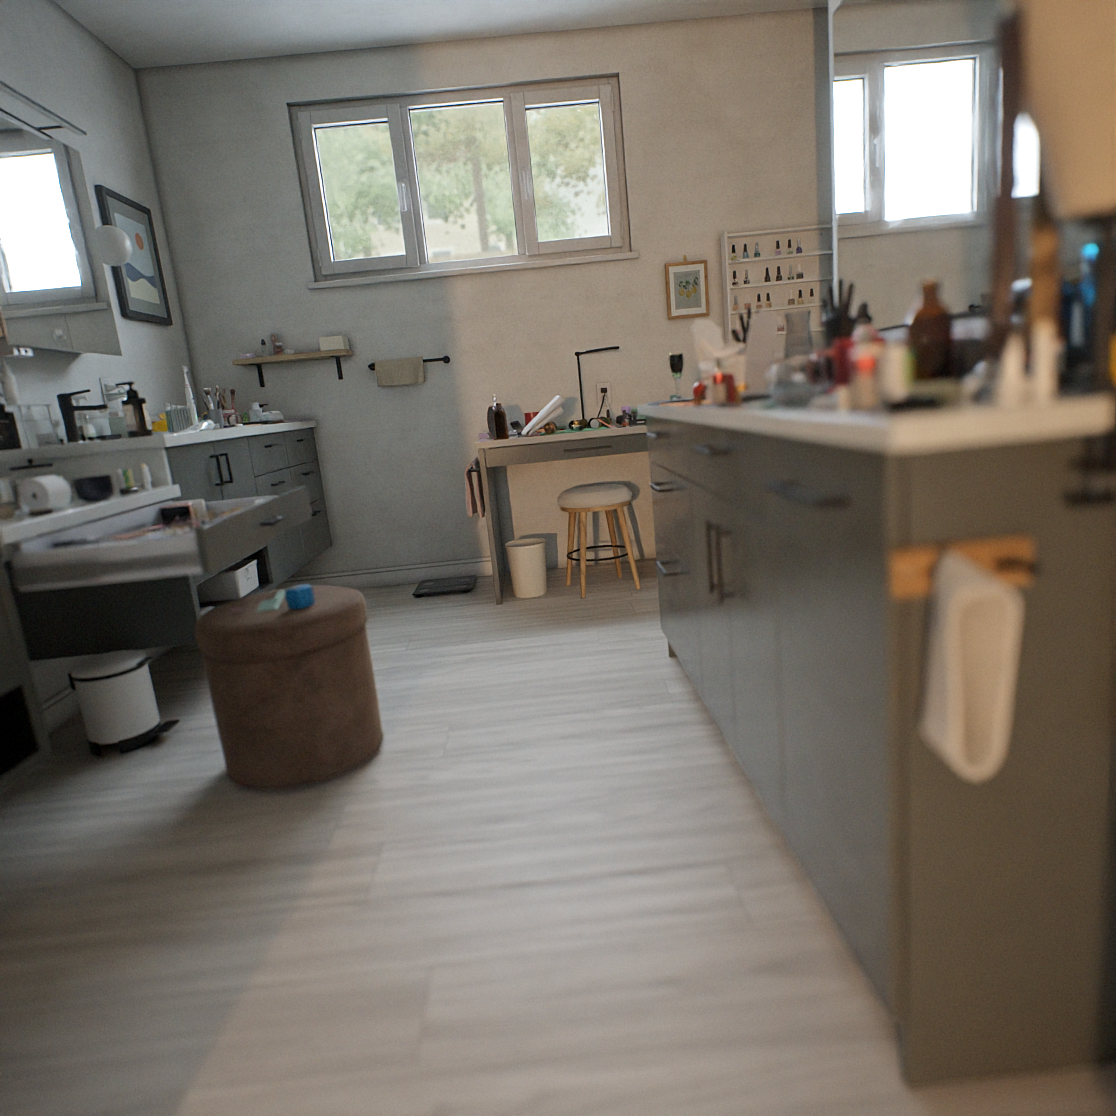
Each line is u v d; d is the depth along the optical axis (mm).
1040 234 818
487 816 1719
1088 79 667
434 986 1229
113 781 2082
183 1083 1093
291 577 4082
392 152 3695
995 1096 956
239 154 3648
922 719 833
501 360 3895
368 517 4034
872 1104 961
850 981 1157
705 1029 1097
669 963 1229
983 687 770
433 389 3911
